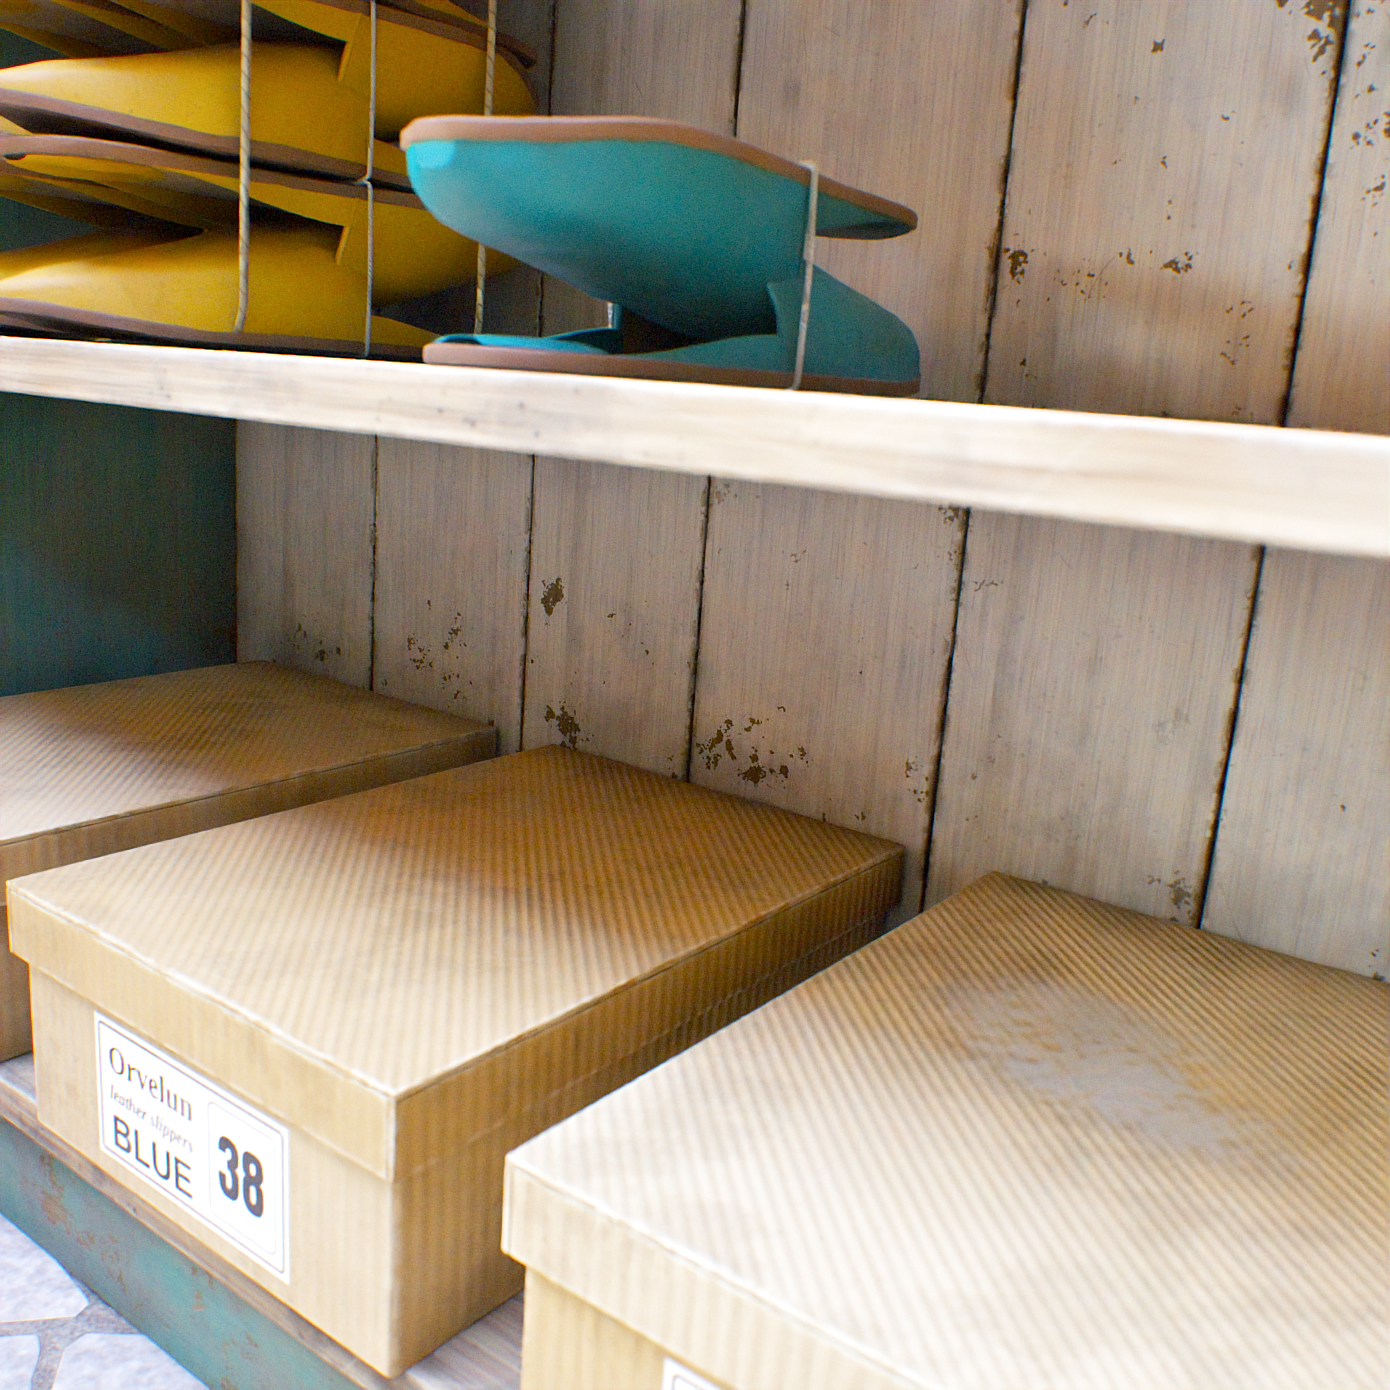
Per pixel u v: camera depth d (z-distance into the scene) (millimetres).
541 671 790
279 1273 457
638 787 712
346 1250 432
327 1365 491
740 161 405
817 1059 436
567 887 567
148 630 912
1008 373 592
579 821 652
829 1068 431
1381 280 498
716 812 680
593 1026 471
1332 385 514
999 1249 344
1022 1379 298
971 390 604
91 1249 594
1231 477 240
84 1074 523
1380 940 532
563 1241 361
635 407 320
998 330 592
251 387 407
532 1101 451
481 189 368
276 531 924
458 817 645
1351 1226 364
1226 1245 352
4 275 587
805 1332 315
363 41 576
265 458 919
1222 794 567
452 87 615
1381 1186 384
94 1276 596
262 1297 480
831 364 476
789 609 679
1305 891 547
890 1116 405
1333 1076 448
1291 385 524
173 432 899
